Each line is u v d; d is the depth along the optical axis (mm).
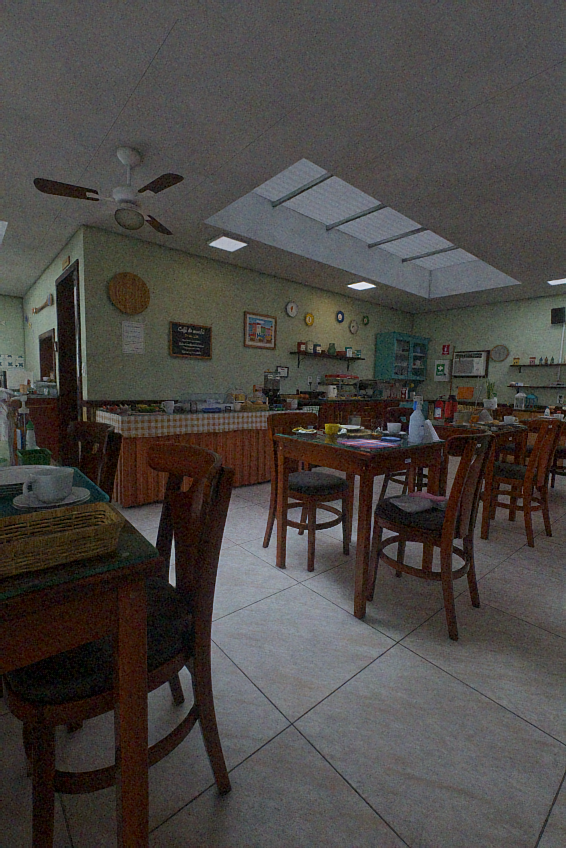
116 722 633
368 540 1690
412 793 987
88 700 727
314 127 1987
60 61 1618
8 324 6343
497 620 1739
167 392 3977
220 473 893
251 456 3860
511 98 1751
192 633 896
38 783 715
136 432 3046
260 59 1579
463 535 1681
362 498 1668
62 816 913
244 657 1459
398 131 1999
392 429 2138
